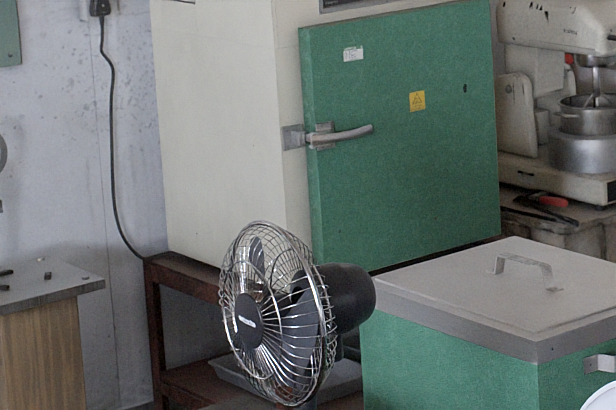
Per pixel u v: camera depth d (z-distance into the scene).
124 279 4.998
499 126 5.542
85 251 4.913
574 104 5.445
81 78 4.863
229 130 4.671
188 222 4.898
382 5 4.662
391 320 3.036
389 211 4.663
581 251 5.074
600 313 2.867
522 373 2.787
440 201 4.771
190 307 5.145
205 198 4.811
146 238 5.033
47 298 4.260
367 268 4.632
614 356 2.822
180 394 4.958
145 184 5.017
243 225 4.681
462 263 3.157
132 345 5.032
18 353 4.279
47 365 4.331
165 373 5.070
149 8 4.980
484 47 4.827
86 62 4.868
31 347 4.300
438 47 4.724
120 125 4.951
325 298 2.511
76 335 4.375
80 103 4.867
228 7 4.594
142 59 4.979
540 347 2.757
